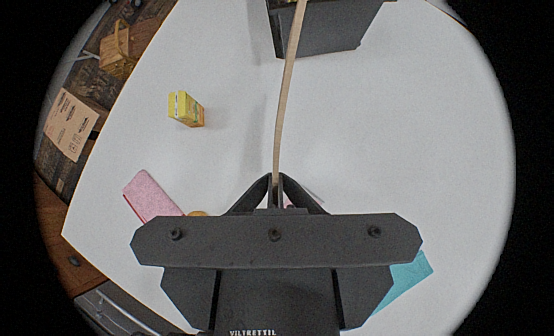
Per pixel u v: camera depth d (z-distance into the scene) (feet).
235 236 0.254
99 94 5.021
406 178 1.623
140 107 1.797
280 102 0.405
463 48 1.623
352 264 0.228
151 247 0.244
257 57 1.742
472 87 1.607
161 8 5.005
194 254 0.239
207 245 0.247
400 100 1.649
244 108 1.731
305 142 1.687
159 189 1.712
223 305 0.274
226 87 1.749
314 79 1.702
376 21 1.687
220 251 0.241
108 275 1.759
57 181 5.025
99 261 1.771
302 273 0.277
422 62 1.647
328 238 0.250
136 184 1.705
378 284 0.304
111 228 1.773
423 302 1.569
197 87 1.766
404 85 1.651
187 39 1.794
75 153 3.943
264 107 1.721
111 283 3.305
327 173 1.666
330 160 1.669
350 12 1.194
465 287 1.543
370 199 1.636
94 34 5.144
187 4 1.812
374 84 1.668
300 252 0.239
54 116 4.039
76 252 3.498
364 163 1.650
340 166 1.662
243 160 1.715
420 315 1.565
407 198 1.616
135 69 1.818
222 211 1.710
